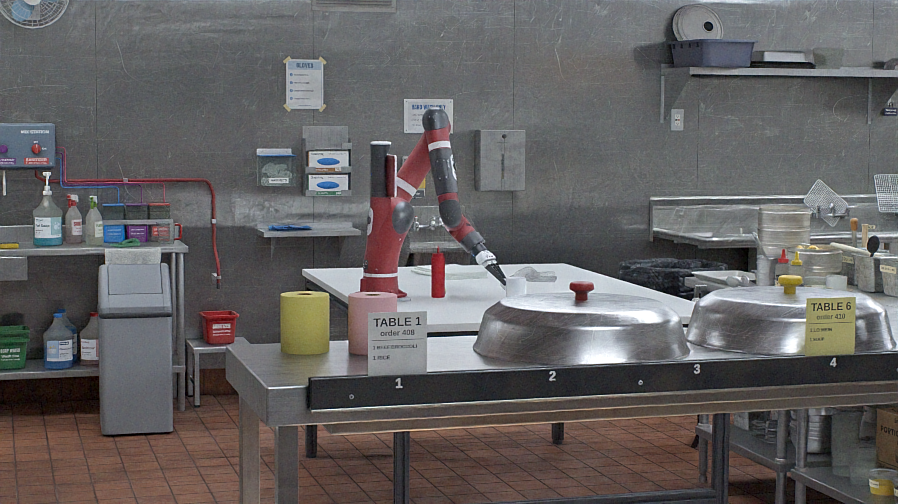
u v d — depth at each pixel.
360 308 2.071
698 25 9.227
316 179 8.654
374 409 1.848
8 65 8.185
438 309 5.671
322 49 8.671
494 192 9.047
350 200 8.798
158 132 8.447
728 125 9.451
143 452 7.194
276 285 8.717
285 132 8.652
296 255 8.735
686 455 7.204
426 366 1.872
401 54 8.807
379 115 8.802
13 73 8.196
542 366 1.923
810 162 9.639
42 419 7.939
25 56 8.206
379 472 6.828
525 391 1.903
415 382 1.860
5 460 7.011
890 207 9.776
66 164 8.319
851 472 5.832
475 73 8.946
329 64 8.690
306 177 8.669
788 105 9.559
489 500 6.350
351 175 8.786
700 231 9.402
